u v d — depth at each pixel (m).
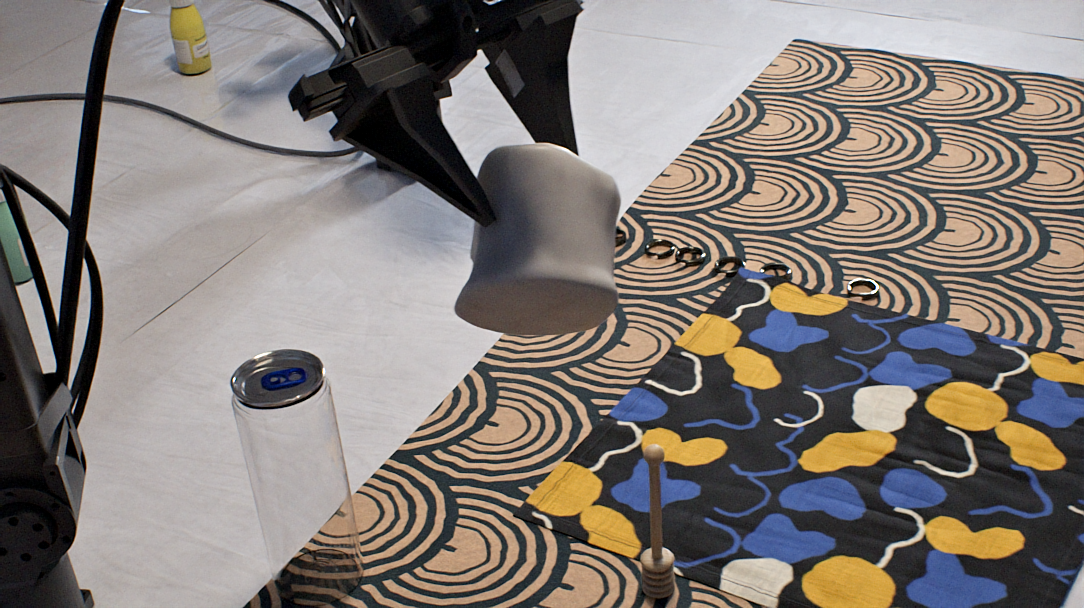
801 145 1.429
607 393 1.126
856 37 1.633
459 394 1.138
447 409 1.123
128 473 1.093
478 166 1.448
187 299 1.282
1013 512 0.985
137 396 1.172
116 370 1.202
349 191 1.423
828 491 1.015
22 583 0.894
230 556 1.011
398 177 1.441
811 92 1.521
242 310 1.264
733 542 0.980
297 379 0.898
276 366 0.909
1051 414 1.066
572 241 0.717
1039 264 1.230
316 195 1.417
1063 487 1.002
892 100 1.493
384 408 1.136
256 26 1.778
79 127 1.583
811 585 0.943
